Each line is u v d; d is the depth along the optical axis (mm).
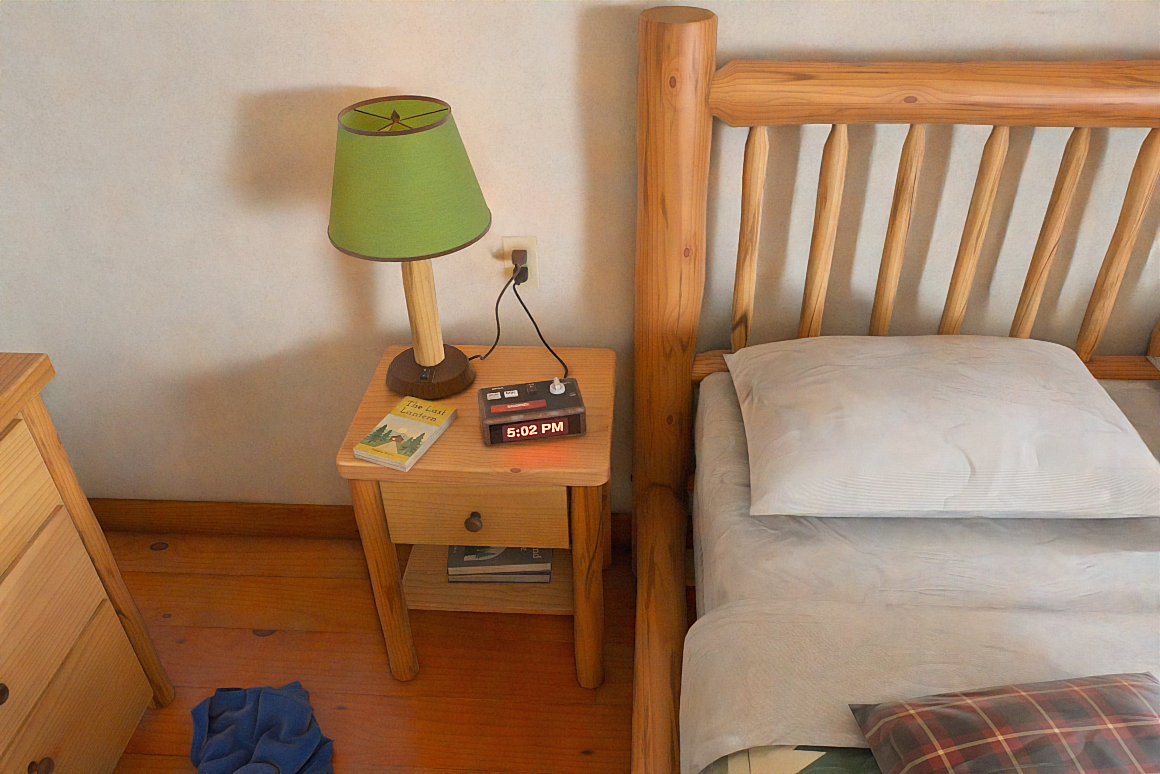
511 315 1942
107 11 1628
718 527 1441
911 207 1633
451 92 1672
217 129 1743
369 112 1623
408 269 1690
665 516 1892
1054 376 1485
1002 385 1456
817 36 1574
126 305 1992
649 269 1699
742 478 1512
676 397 1855
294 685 1920
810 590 1311
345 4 1594
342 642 2078
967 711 996
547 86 1654
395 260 1542
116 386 2125
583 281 1882
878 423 1398
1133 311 1840
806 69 1500
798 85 1495
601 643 1887
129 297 1979
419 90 1674
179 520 2349
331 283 1925
